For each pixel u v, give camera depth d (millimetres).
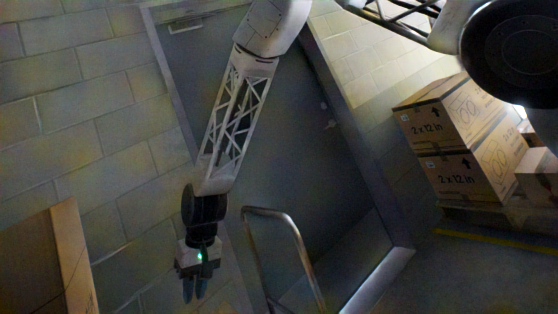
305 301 1842
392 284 1954
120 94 1672
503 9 363
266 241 1871
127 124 1629
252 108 652
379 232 2259
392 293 1888
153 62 1826
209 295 1504
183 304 1446
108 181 1493
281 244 1905
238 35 611
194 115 1974
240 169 1972
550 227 1860
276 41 575
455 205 2236
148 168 1593
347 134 2441
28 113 1457
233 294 1551
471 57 382
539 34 346
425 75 3024
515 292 1587
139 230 1474
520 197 2062
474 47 380
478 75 379
